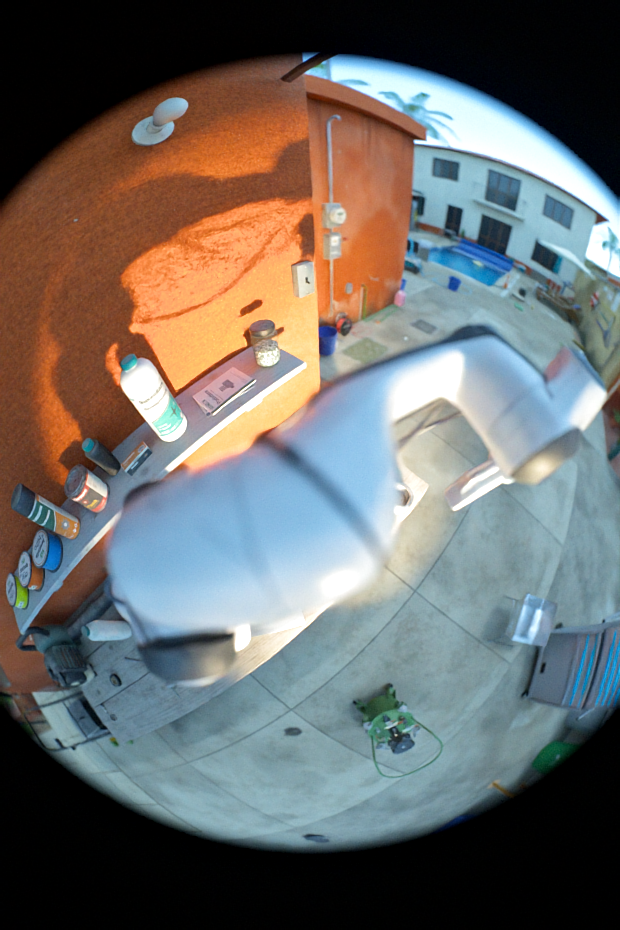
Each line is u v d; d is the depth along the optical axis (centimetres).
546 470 15.2
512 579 136.5
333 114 61.3
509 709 72.6
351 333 290.6
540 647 92.5
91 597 70.6
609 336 199.8
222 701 104.9
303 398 116.6
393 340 284.6
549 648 83.0
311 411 15.5
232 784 54.2
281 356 70.6
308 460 12.0
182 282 44.8
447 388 22.7
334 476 11.6
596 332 265.7
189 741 78.4
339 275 226.5
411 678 110.8
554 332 351.2
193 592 9.6
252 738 87.9
